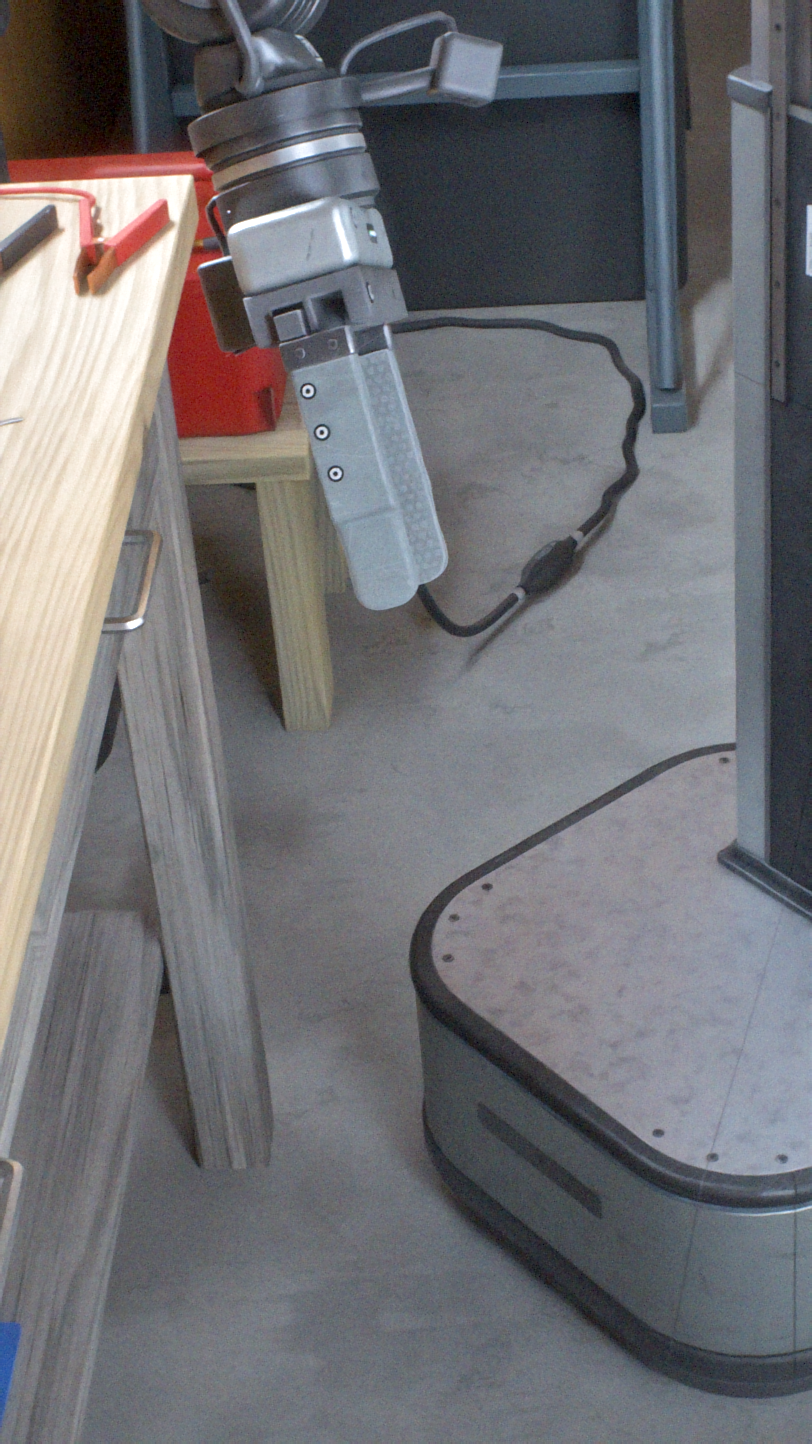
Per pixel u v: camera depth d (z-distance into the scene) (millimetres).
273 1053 2458
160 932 2195
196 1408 2143
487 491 3188
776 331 1890
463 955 2147
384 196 3458
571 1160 2038
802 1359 2025
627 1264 2037
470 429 3303
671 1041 2051
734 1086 2008
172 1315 2221
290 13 1084
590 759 2765
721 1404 2106
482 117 3389
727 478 3169
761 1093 2000
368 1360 2167
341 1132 2372
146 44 3303
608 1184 2008
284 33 1086
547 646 2929
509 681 2883
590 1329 2175
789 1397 2106
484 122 3393
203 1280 2248
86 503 1566
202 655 2071
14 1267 1948
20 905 1301
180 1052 2270
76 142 3798
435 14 1101
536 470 3216
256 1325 2205
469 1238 2262
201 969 2213
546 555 3001
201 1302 2229
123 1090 2084
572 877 2212
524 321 3486
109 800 2774
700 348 3417
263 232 1056
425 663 2921
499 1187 2153
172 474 1962
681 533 3084
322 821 2719
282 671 2799
